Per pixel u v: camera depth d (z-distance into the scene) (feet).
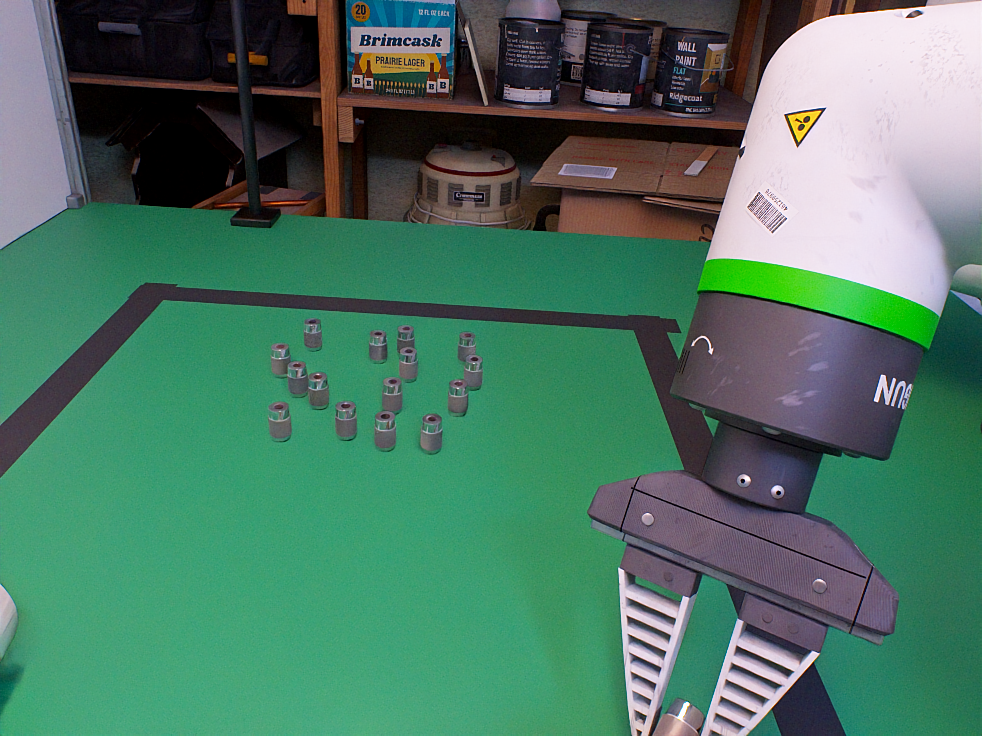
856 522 2.088
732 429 1.165
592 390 2.616
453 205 7.419
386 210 8.817
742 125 6.455
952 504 2.185
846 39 1.062
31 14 3.474
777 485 1.125
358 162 8.119
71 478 2.042
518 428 2.385
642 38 6.271
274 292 3.146
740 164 1.169
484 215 7.452
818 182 1.041
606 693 1.560
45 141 3.643
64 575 1.745
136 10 6.192
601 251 3.808
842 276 1.023
